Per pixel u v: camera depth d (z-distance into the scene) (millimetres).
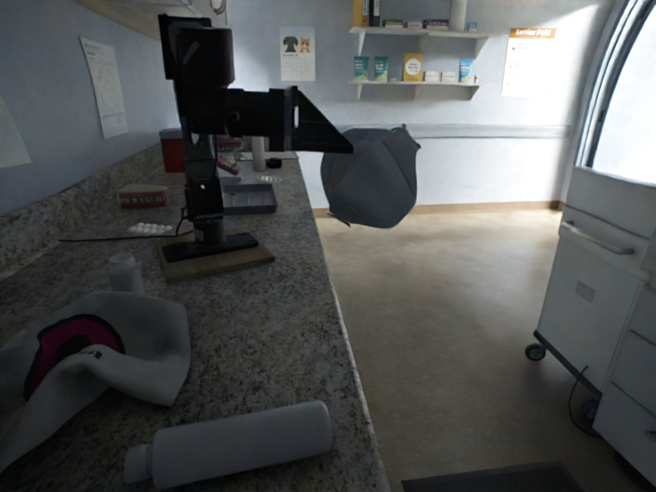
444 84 3472
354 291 2549
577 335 1588
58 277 724
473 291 2563
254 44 3321
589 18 3611
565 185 4200
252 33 3286
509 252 3174
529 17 3528
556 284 1710
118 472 358
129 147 1407
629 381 1222
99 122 1170
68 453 379
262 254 798
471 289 2588
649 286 1157
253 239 849
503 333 2124
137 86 1501
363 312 2312
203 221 787
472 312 2323
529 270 2862
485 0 3423
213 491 340
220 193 749
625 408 1246
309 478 354
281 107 449
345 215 539
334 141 501
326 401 444
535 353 1873
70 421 412
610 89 3894
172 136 1558
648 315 1145
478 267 2906
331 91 3554
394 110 3695
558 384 1747
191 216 763
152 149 1604
